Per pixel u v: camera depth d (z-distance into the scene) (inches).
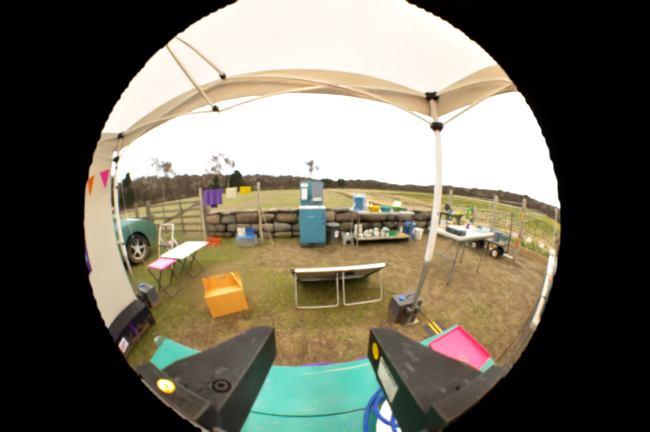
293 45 18.70
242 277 75.80
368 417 5.51
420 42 13.56
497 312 31.43
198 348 28.66
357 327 45.64
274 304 57.30
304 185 132.60
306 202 136.19
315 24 13.50
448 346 10.89
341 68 25.50
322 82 25.36
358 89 27.95
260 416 5.39
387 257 104.48
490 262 74.38
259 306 55.02
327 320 49.70
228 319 44.88
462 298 49.24
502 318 26.75
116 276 20.70
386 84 27.84
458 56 10.09
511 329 18.17
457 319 38.70
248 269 85.35
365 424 4.80
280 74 25.24
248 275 78.55
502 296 38.22
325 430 4.66
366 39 16.78
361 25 13.16
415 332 39.15
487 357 6.09
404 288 66.09
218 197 115.33
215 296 44.03
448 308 46.11
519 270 49.49
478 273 65.33
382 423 4.28
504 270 58.14
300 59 22.67
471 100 16.73
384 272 83.60
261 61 21.63
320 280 77.38
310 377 10.38
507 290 39.86
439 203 34.40
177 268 72.62
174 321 34.71
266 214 144.55
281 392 8.41
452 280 65.33
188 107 23.70
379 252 114.48
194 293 54.76
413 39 13.61
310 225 121.51
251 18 8.80
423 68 21.10
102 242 15.00
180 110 23.40
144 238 72.38
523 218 55.86
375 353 2.63
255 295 61.91
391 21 10.22
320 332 44.01
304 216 119.42
